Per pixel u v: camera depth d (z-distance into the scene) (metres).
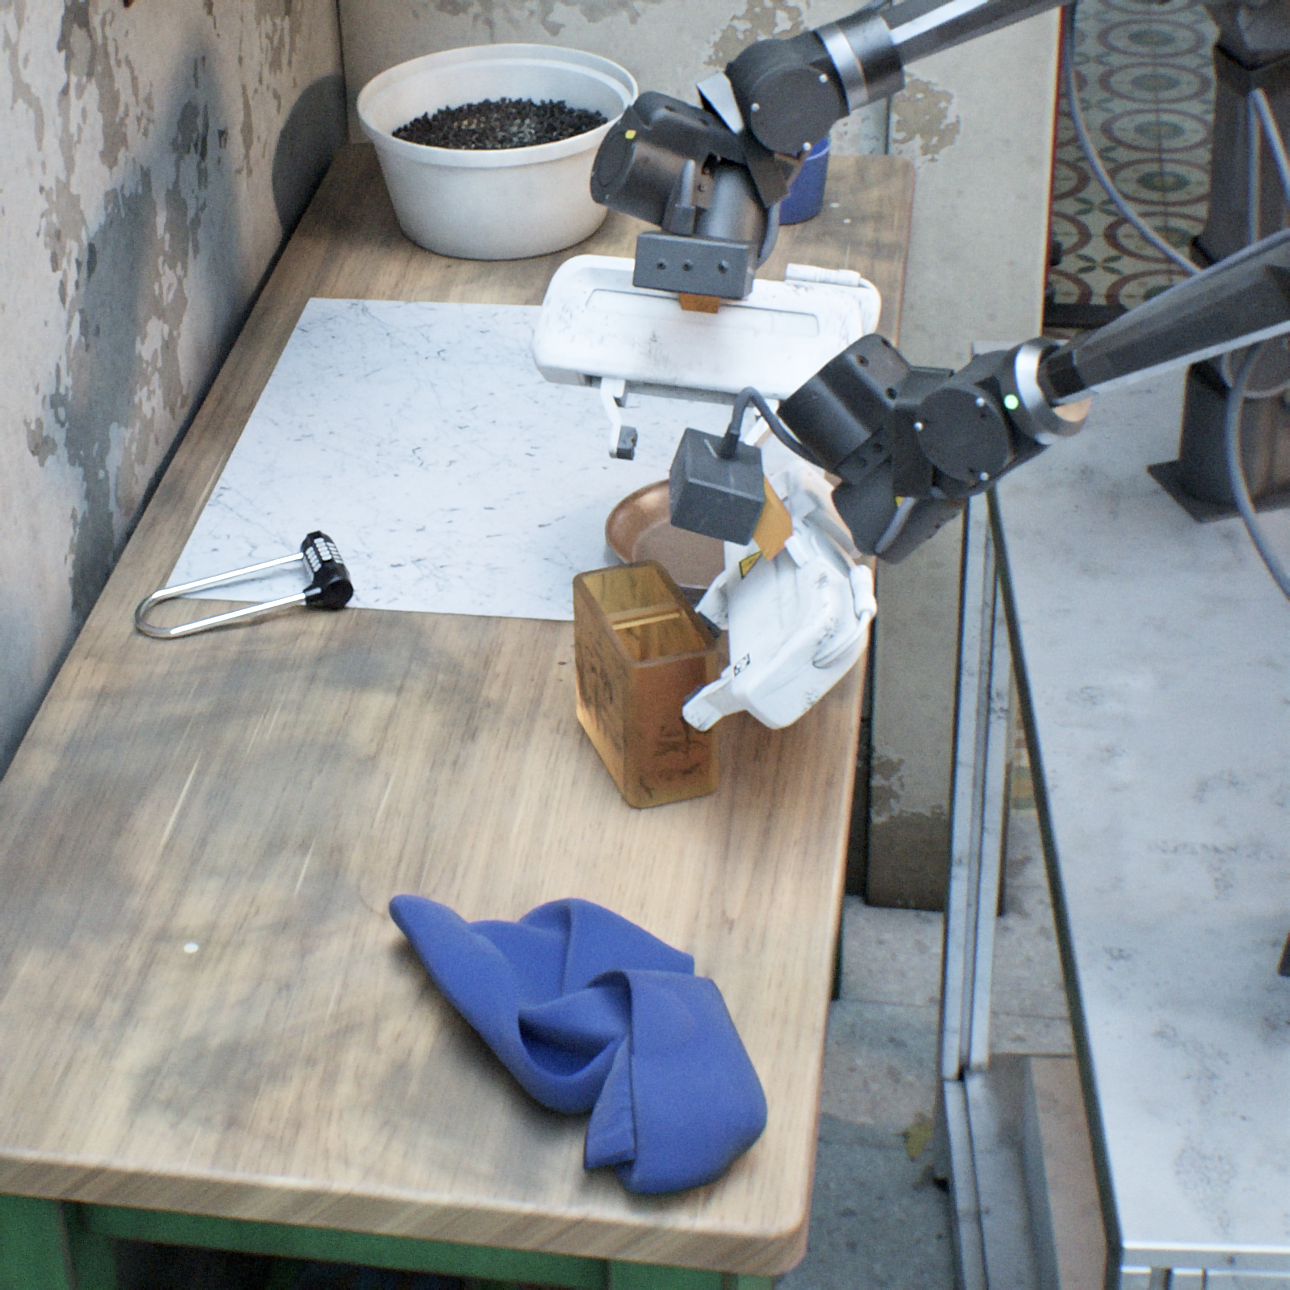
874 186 2.365
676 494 1.563
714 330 1.708
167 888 1.605
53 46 1.765
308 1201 1.397
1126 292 4.026
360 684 1.771
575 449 2.009
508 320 2.192
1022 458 1.523
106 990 1.531
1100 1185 1.425
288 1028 1.494
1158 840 1.597
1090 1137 1.463
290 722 1.740
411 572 1.880
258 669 1.793
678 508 1.553
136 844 1.642
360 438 2.044
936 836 2.816
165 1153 1.418
